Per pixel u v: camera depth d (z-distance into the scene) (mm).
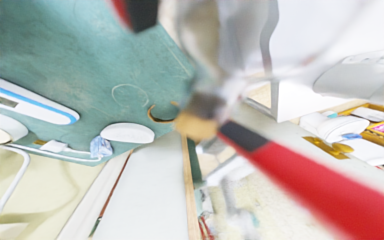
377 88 280
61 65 141
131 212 295
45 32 118
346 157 422
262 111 631
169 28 677
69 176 294
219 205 298
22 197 223
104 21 117
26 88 156
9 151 246
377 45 325
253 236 244
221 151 468
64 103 178
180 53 148
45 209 235
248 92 1083
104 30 122
